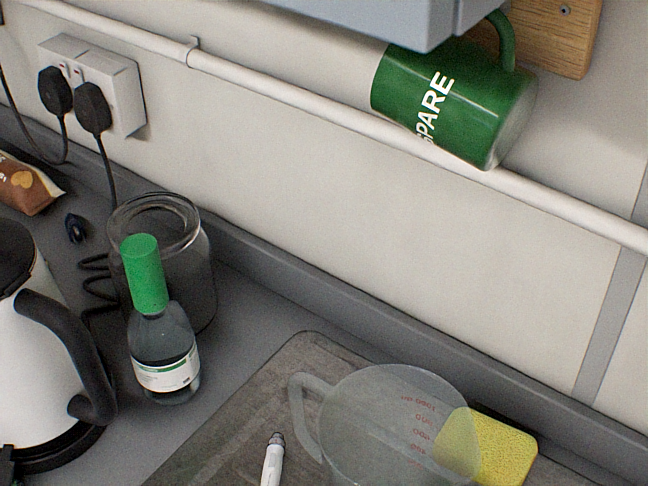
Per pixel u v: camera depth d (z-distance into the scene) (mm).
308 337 870
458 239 717
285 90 715
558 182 611
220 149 863
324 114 697
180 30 788
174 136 904
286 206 848
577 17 495
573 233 630
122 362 846
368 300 833
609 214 582
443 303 780
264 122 791
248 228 918
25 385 681
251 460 761
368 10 245
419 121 529
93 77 861
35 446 725
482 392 791
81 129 1033
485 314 751
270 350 860
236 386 824
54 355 697
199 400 810
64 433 738
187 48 771
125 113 881
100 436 774
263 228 899
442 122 516
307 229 849
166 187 980
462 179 672
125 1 816
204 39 773
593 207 588
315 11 259
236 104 801
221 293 924
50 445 734
